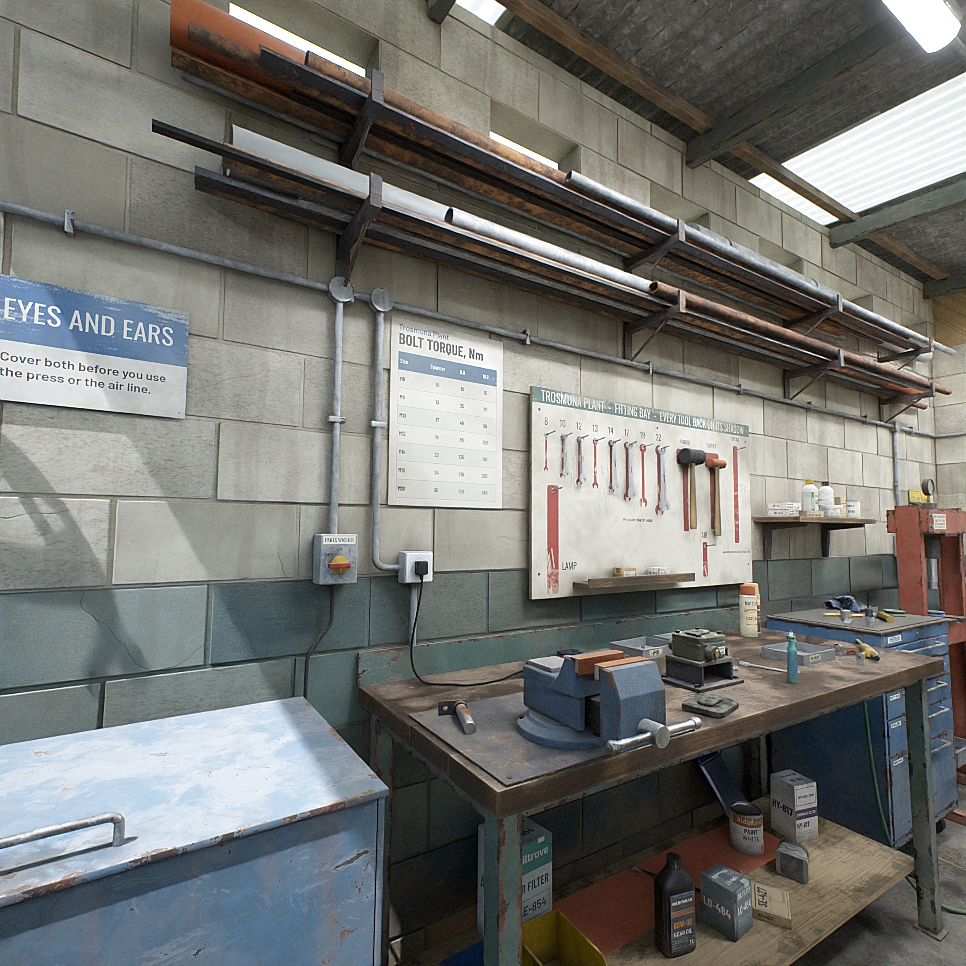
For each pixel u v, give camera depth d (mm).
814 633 2315
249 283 1385
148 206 1274
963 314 3673
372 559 1503
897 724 2137
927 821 1838
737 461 2426
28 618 1122
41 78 1180
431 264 1673
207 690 1286
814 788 2017
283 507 1400
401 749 1540
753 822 1900
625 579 1890
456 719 1204
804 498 2647
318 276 1480
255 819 739
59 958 618
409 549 1587
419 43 1694
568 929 1397
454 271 1717
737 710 1302
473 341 1737
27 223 1154
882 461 3285
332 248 1506
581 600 1937
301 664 1406
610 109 2148
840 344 3079
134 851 668
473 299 1750
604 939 1501
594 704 1043
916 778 1866
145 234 1267
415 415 1611
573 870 1852
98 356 1201
